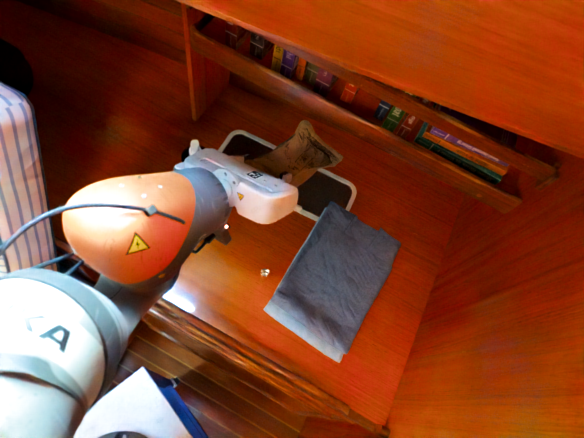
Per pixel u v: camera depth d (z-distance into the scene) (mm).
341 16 390
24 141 630
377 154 1173
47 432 272
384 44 412
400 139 809
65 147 1009
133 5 1101
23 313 297
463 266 896
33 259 800
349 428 1056
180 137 1081
